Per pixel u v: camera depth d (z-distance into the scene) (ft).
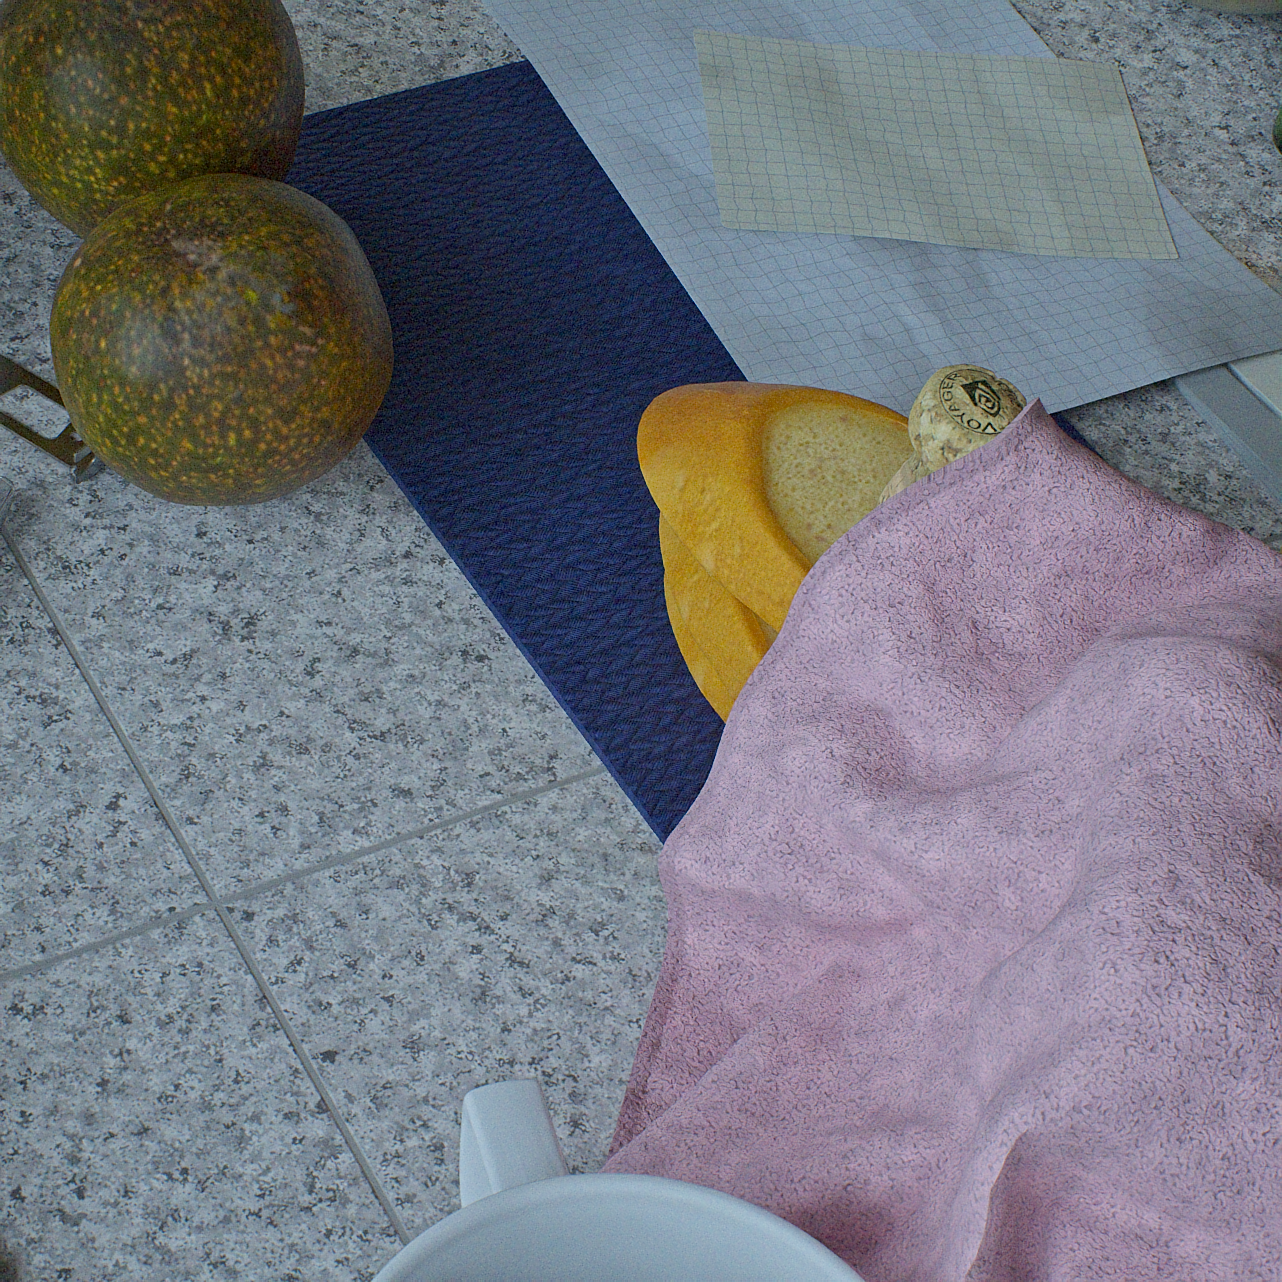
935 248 2.545
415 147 2.539
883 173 2.607
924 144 2.650
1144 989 1.586
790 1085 1.867
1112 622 1.964
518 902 2.015
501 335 2.392
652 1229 1.676
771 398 2.086
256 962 1.952
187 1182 1.835
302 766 2.070
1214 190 2.668
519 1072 1.922
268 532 2.219
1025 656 1.934
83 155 2.170
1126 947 1.598
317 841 2.027
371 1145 1.870
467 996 1.957
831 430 2.075
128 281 2.025
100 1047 1.892
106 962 1.936
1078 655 1.939
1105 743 1.761
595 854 2.053
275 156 2.248
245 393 2.029
